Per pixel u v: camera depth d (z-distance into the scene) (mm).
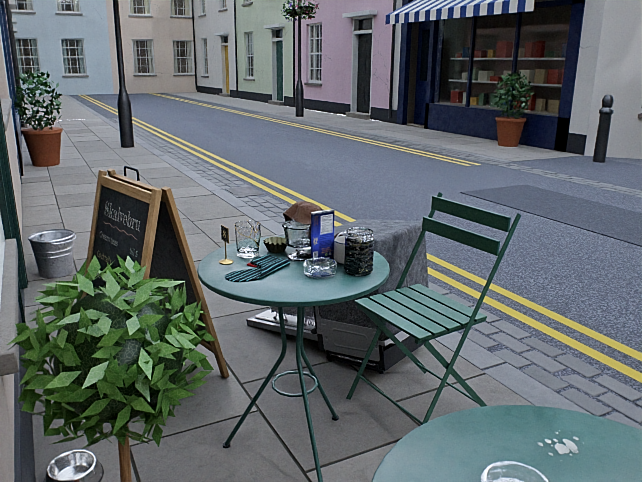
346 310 2462
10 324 1546
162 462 1921
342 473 1880
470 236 2045
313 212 1700
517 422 981
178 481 1834
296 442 2034
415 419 2011
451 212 2167
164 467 1897
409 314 2037
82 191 6001
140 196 2107
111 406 938
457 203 2133
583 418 991
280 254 1845
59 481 1747
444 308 2087
